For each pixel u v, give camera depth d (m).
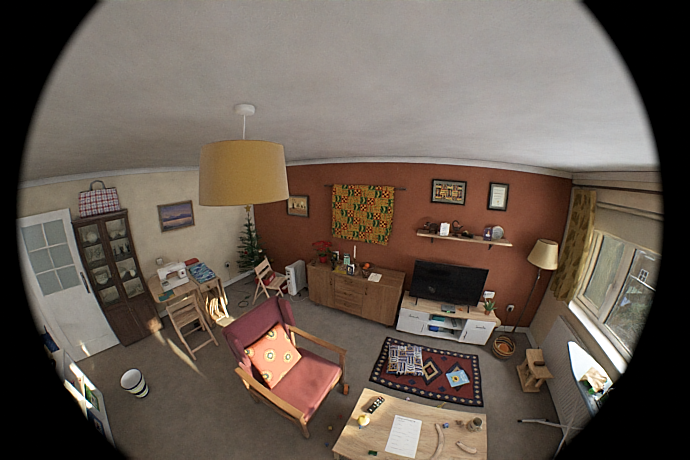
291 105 0.656
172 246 2.231
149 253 1.881
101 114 0.286
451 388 1.258
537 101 0.332
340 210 2.675
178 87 0.353
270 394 0.906
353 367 1.713
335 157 2.575
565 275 1.129
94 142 0.448
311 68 0.398
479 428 0.588
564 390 0.529
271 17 0.204
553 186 1.353
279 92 0.529
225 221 3.153
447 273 1.985
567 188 1.248
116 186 1.393
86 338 0.753
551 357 0.919
